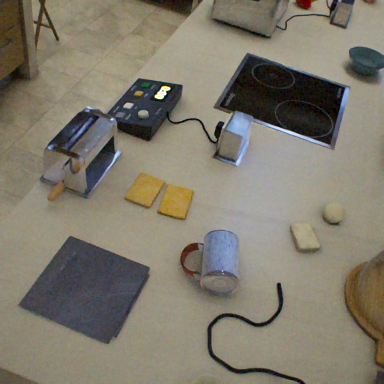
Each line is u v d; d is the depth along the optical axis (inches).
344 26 87.15
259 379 39.39
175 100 61.48
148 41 142.51
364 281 47.53
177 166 55.09
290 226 51.03
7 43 104.93
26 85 118.77
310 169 58.59
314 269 48.13
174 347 40.07
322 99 69.52
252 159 58.09
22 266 42.94
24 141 105.26
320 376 40.44
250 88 68.40
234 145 55.33
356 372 41.23
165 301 42.89
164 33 147.26
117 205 49.63
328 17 89.16
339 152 61.84
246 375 39.44
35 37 121.84
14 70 118.06
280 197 54.39
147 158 55.18
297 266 48.04
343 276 48.13
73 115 113.93
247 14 77.83
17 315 39.73
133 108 58.64
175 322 41.65
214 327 41.93
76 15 145.98
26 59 116.30
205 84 67.43
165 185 52.71
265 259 47.98
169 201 50.61
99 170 51.95
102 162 52.85
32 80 120.54
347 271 48.65
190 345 40.43
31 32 113.02
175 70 68.61
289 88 70.08
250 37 78.95
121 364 38.36
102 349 38.94
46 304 40.56
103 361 38.29
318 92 70.63
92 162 52.60
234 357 40.34
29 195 48.62
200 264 46.27
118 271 43.94
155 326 41.08
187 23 78.69
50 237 45.56
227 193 53.44
